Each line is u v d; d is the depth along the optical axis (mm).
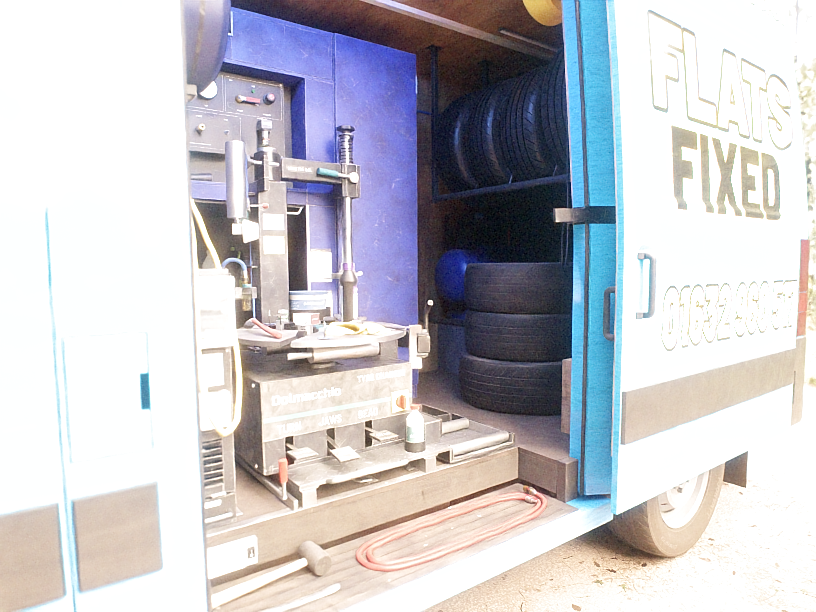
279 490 1530
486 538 1628
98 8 909
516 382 2437
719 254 1999
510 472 2019
